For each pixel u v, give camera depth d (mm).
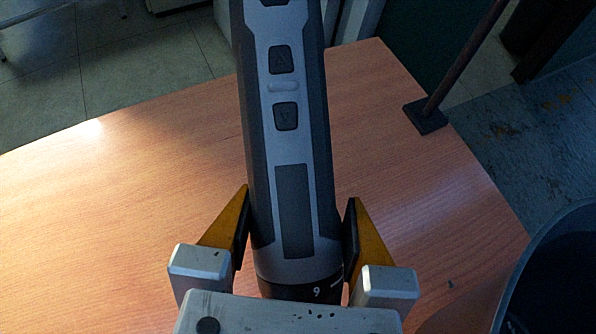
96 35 1557
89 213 394
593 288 281
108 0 1709
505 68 1811
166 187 426
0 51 1362
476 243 437
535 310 352
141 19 1645
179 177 435
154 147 453
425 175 482
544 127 1614
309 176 117
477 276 413
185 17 1681
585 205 207
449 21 795
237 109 501
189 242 395
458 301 301
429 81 1050
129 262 372
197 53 1555
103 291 350
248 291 375
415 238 431
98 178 419
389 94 554
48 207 388
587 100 1816
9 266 341
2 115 1259
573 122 1680
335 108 524
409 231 436
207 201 424
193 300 83
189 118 483
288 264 120
